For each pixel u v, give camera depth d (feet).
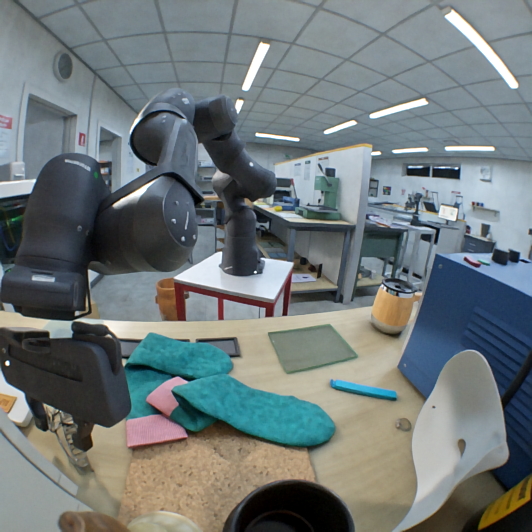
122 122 9.559
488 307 0.581
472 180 12.274
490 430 0.300
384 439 0.674
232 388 0.875
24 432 0.436
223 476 0.548
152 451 0.592
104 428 0.633
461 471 0.286
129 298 7.320
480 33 2.018
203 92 9.403
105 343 0.527
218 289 2.435
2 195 1.748
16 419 0.458
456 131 8.723
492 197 10.735
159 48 5.110
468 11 1.629
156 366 0.971
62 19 2.267
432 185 16.414
